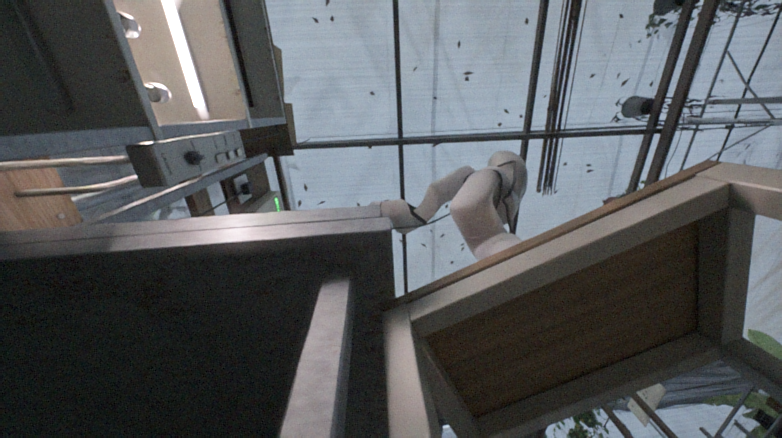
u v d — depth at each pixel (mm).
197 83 814
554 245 293
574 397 385
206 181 669
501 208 634
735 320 344
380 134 2852
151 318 340
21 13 405
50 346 340
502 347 365
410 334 272
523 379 395
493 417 407
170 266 315
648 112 2145
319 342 221
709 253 319
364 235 326
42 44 429
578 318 358
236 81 837
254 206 893
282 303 351
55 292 313
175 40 767
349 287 290
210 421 422
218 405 410
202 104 835
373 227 335
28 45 417
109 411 392
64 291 314
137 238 333
